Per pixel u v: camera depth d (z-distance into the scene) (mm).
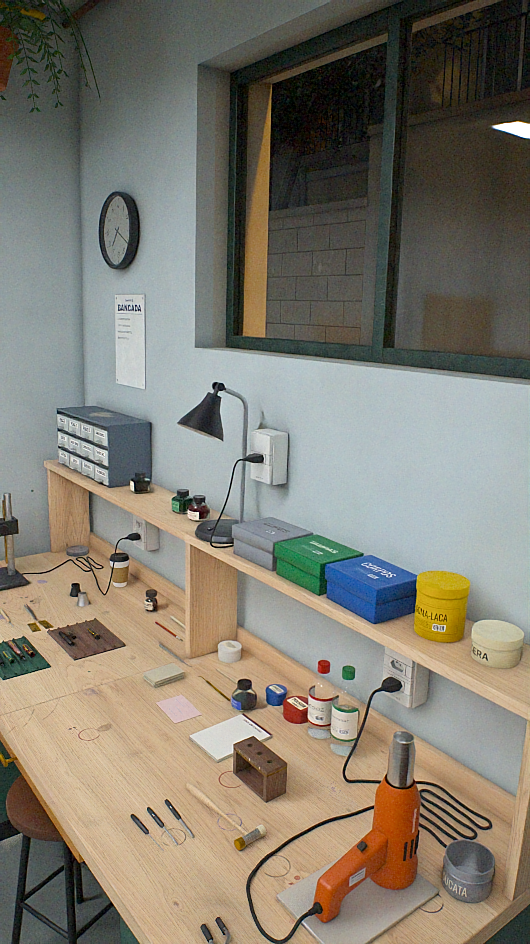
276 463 1674
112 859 1155
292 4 1503
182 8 1844
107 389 2469
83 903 1998
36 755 1424
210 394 1657
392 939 1013
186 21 1835
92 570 2435
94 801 1295
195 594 1819
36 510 2607
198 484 2043
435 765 1391
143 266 2165
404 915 1049
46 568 2456
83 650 1869
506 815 1262
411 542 1407
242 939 1008
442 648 1191
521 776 1047
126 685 1709
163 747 1468
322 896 1030
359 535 1526
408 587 1304
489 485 1244
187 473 2087
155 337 2152
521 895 1098
